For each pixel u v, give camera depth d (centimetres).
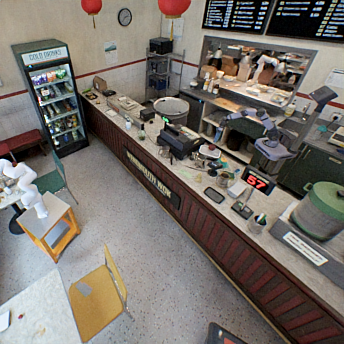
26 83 297.0
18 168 169.0
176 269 208.1
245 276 171.7
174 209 234.2
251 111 184.0
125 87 449.6
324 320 122.5
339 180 220.3
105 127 336.1
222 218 168.9
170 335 168.6
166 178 222.8
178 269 208.0
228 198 171.2
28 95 334.4
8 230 253.6
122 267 212.3
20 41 291.2
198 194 176.1
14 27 279.1
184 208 215.7
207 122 380.0
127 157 296.1
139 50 423.3
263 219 138.2
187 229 225.0
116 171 327.8
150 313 180.8
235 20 291.9
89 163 347.0
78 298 155.8
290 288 135.2
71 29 324.2
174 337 167.5
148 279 202.2
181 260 214.8
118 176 318.6
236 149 333.4
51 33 309.9
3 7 262.1
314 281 120.7
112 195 289.1
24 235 247.0
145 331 171.4
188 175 194.6
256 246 141.0
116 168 333.4
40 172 335.4
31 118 356.4
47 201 215.8
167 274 204.9
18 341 120.4
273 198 168.9
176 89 458.4
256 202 166.6
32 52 249.9
